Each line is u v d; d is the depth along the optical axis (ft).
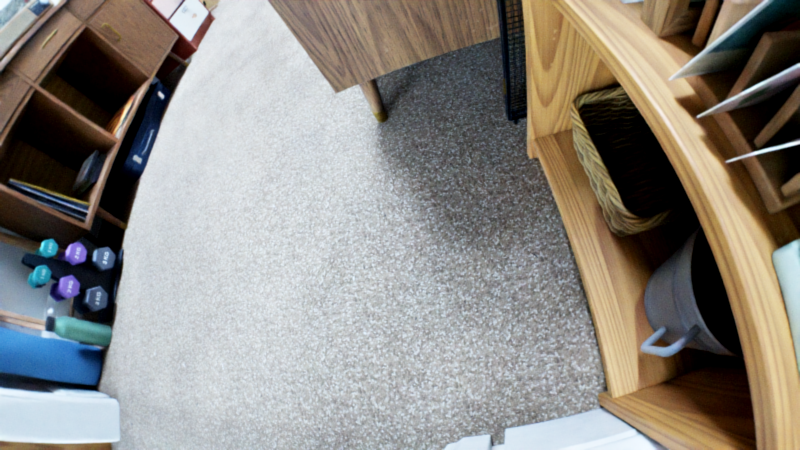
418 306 1.465
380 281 1.585
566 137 1.322
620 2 0.497
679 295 0.655
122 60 3.087
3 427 0.907
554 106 1.185
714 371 0.655
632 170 1.126
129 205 3.229
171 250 2.413
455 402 1.230
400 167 1.815
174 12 4.070
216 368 1.748
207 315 1.946
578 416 0.994
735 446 0.257
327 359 1.518
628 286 0.999
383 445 1.249
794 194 0.223
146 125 3.497
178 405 1.750
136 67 3.276
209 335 1.872
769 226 0.259
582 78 1.038
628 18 0.474
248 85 3.007
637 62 0.433
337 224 1.820
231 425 1.549
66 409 1.500
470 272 1.439
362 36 1.329
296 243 1.880
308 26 1.233
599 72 1.006
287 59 2.904
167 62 4.645
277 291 1.796
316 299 1.678
